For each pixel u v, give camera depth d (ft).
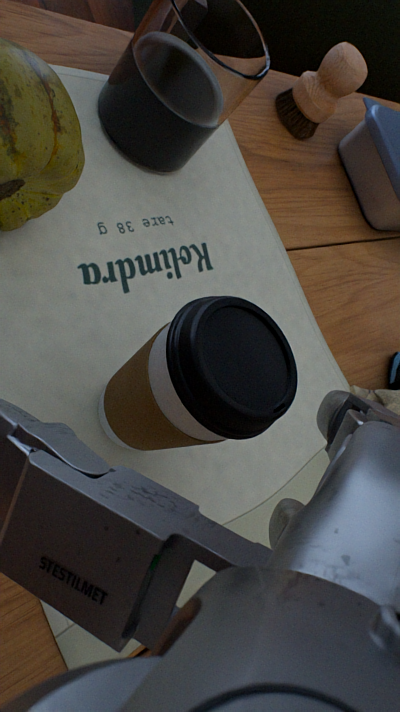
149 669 0.172
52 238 0.981
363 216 1.789
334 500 0.309
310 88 1.574
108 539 0.319
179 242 1.187
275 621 0.182
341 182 1.775
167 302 1.103
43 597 0.337
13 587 0.744
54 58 1.147
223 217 1.314
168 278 1.128
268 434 1.153
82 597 0.327
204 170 1.331
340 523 0.289
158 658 0.178
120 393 0.797
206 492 0.998
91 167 1.101
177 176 1.261
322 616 0.189
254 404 0.665
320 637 0.175
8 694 0.697
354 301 1.567
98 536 0.322
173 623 0.224
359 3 4.429
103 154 1.135
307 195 1.609
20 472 0.374
